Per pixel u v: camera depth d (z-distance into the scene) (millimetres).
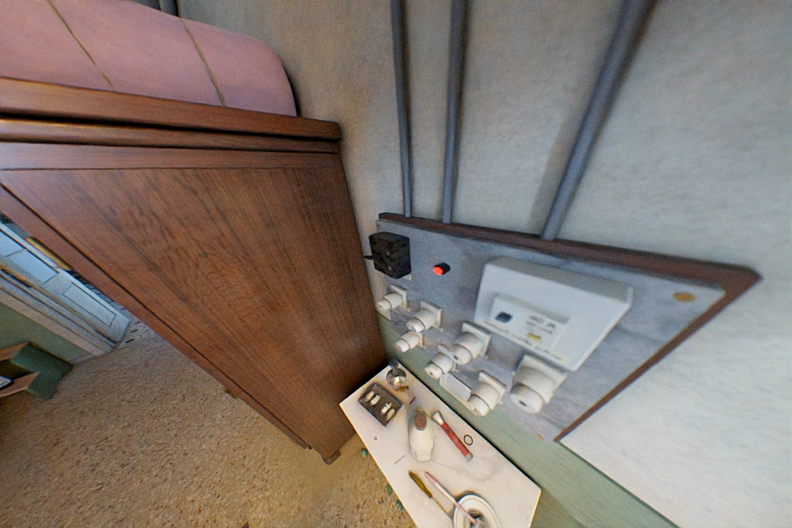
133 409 1424
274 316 560
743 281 160
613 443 339
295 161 452
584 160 202
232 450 1185
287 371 664
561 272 221
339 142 510
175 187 348
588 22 173
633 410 292
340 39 365
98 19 311
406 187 390
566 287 196
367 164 470
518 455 575
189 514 962
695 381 229
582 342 208
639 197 197
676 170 175
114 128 282
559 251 243
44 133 251
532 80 213
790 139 137
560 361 236
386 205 489
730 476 245
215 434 1263
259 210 442
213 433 1269
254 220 443
